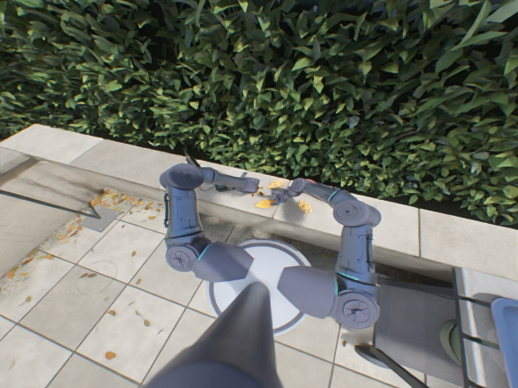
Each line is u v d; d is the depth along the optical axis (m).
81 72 0.720
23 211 1.071
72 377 0.844
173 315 0.973
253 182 0.573
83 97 0.951
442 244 0.647
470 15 0.378
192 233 0.402
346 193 0.448
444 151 0.619
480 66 0.432
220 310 0.341
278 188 0.798
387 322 0.847
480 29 0.398
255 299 0.183
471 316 0.281
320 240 0.979
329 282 0.346
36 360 0.879
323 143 0.801
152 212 1.329
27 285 1.068
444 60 0.439
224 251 0.382
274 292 0.333
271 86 0.712
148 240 1.209
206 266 0.360
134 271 1.100
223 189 0.772
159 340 0.914
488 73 0.407
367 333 0.915
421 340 0.809
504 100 0.409
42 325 0.957
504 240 0.651
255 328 0.108
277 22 0.449
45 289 1.054
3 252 1.062
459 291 0.310
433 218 0.704
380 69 0.501
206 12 0.505
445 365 0.762
